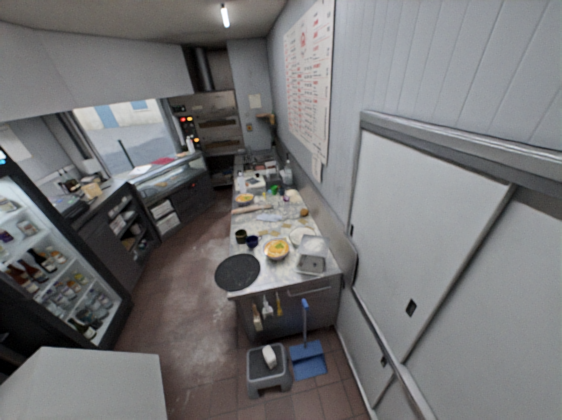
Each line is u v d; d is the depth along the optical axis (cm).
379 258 92.0
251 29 249.0
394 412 107.3
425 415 76.9
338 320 173.0
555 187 33.1
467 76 45.5
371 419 131.5
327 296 153.6
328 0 98.5
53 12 147.8
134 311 220.5
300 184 216.2
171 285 246.0
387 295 90.7
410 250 71.1
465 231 50.5
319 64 122.0
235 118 354.9
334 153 125.3
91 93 217.9
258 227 182.3
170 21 191.4
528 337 43.2
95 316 183.7
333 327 190.8
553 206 36.2
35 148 205.8
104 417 111.7
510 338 46.6
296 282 130.6
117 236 228.4
